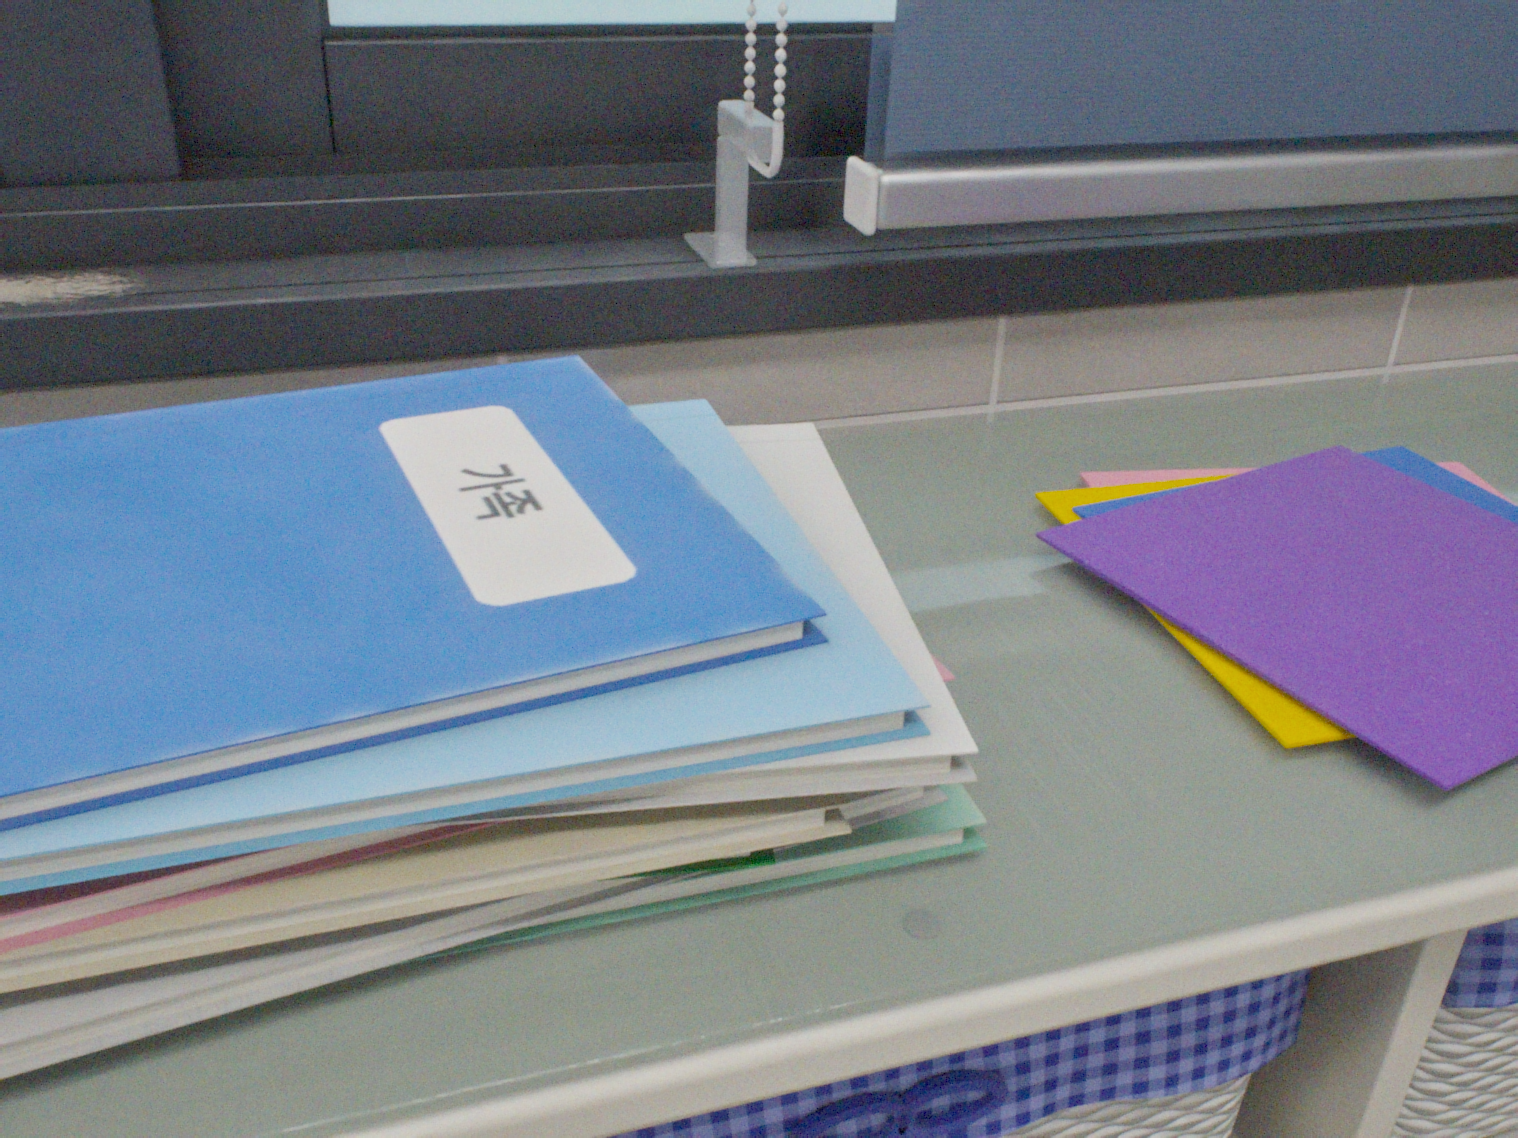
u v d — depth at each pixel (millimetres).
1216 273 761
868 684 398
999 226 758
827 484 534
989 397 775
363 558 433
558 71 715
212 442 504
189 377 635
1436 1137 602
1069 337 772
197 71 664
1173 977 408
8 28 596
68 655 380
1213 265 757
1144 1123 522
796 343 722
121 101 622
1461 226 799
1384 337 843
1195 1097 524
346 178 659
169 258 650
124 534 441
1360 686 501
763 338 715
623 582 426
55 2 596
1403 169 708
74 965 341
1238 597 554
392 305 630
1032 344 767
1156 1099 516
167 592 411
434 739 368
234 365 620
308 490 473
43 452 492
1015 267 720
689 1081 364
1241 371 821
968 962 399
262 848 341
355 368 656
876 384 748
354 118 696
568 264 670
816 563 460
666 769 374
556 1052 365
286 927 355
